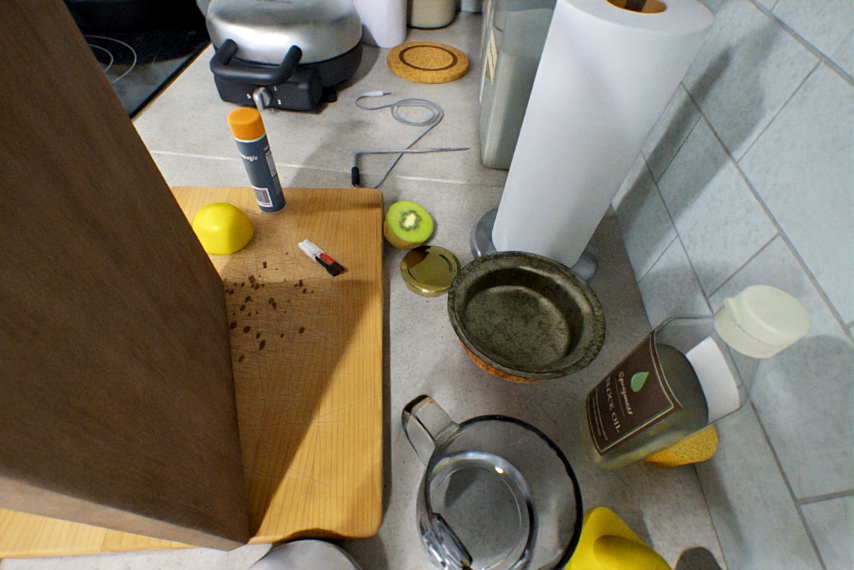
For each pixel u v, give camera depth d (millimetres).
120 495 130
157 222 233
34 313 113
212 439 227
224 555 262
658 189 403
